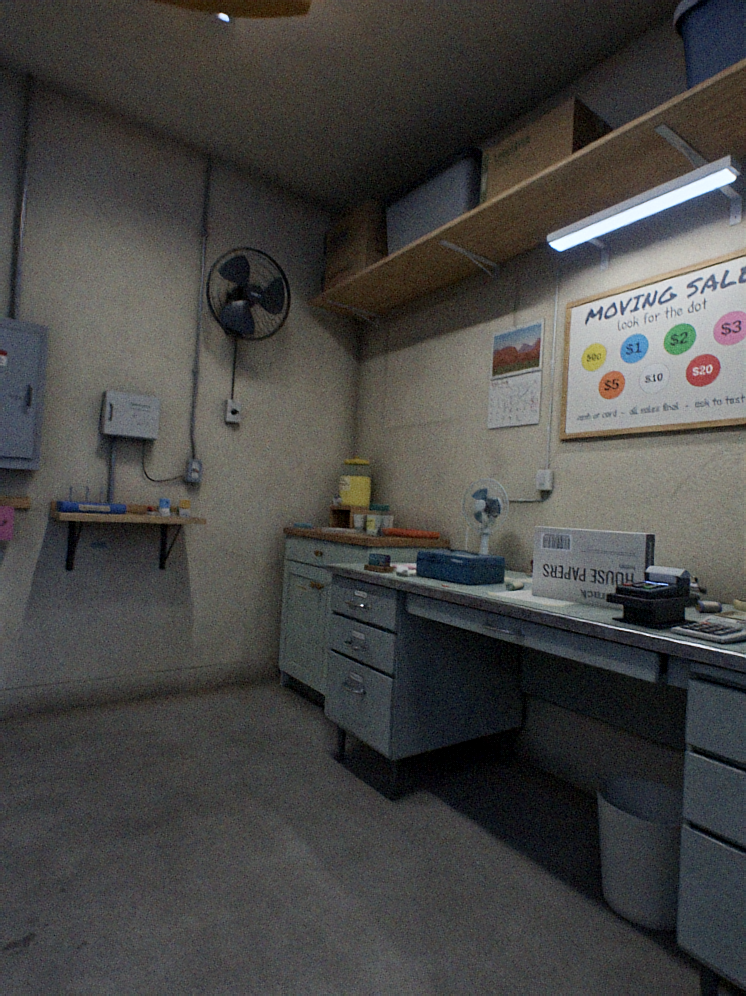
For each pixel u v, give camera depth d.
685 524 1.810
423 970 1.203
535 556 1.612
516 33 2.045
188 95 2.452
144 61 2.274
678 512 1.830
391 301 3.047
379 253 2.759
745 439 1.683
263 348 3.068
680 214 1.878
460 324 2.714
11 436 2.314
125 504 2.656
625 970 1.234
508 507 2.191
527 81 2.267
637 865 1.367
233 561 2.992
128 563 2.687
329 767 2.118
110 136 2.607
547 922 1.367
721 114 1.538
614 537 1.473
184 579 2.843
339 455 3.364
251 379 3.031
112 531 2.644
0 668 2.398
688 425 1.804
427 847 1.646
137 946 1.225
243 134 2.691
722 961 1.030
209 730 2.398
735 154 1.699
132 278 2.674
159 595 2.774
